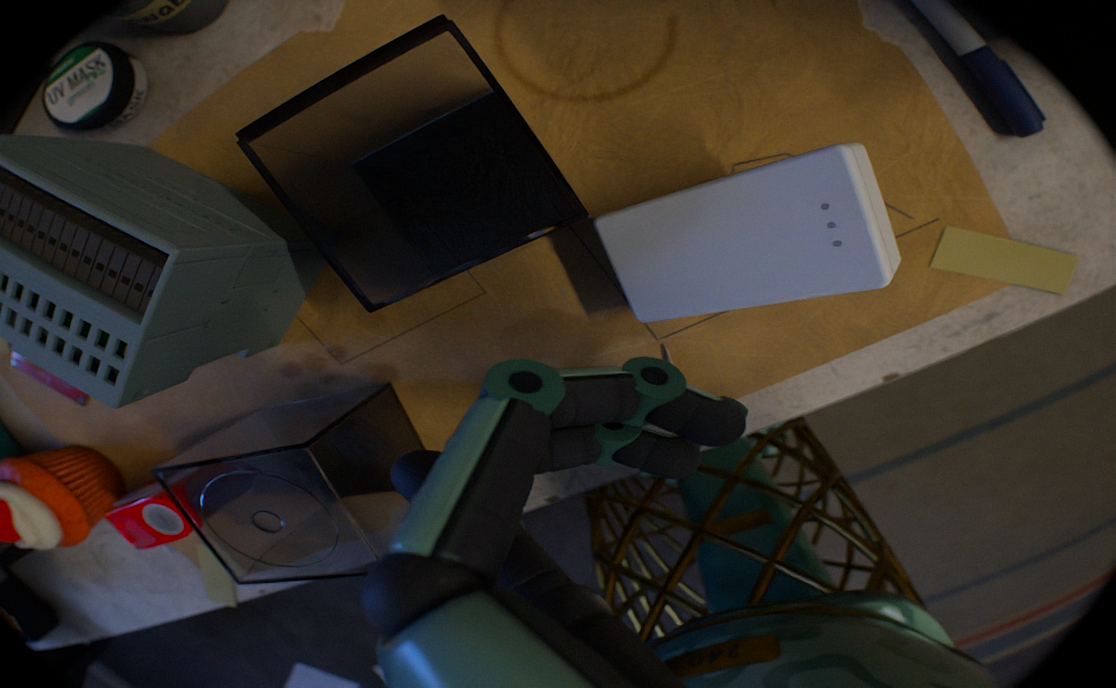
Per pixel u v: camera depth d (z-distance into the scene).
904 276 0.215
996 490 1.071
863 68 0.185
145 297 0.151
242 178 0.229
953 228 0.204
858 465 1.083
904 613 0.274
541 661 0.050
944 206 0.202
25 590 0.373
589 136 0.208
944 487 1.081
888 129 0.193
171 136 0.223
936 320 0.221
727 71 0.193
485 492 0.071
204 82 0.214
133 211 0.150
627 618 1.323
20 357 0.281
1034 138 0.186
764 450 0.883
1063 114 0.180
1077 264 0.203
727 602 0.475
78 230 0.145
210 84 0.215
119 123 0.220
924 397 1.011
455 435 0.081
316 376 0.264
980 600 1.192
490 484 0.072
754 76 0.192
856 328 0.225
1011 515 1.090
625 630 0.085
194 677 1.705
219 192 0.212
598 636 0.081
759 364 0.236
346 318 0.250
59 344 0.174
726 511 0.612
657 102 0.200
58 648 0.871
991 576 1.161
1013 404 0.994
